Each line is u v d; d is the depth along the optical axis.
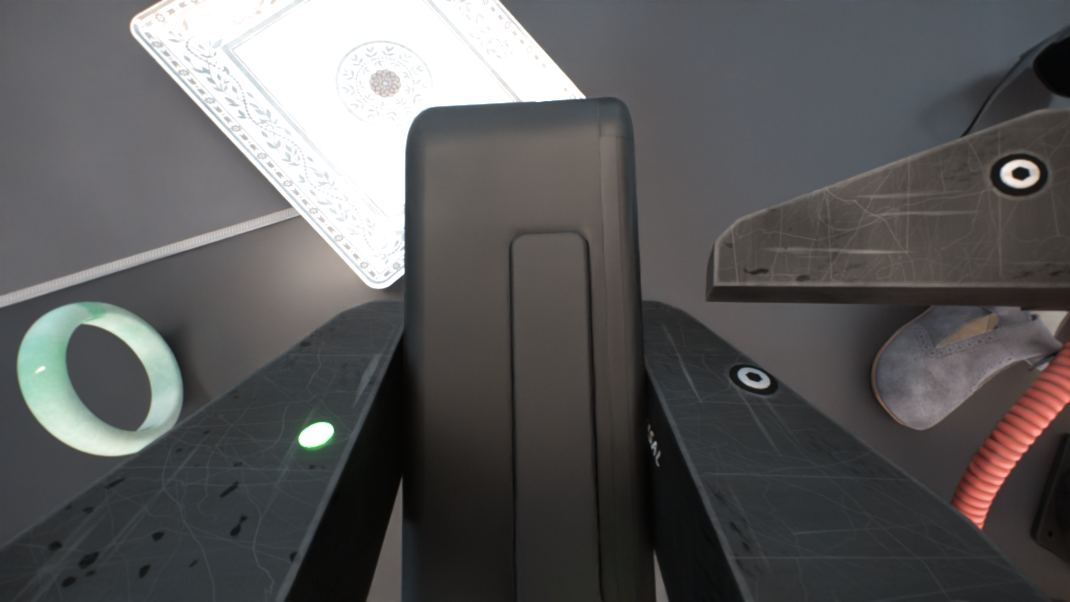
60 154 0.228
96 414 0.219
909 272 0.079
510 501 0.071
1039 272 0.074
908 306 0.316
